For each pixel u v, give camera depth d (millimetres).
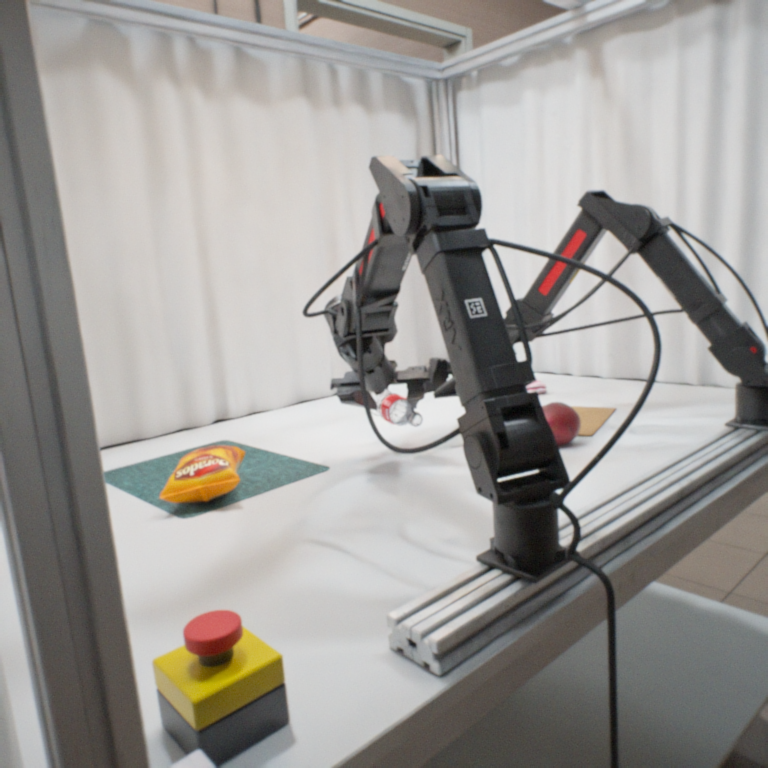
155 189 1342
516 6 3276
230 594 652
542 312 1118
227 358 1470
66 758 301
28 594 286
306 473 1026
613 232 1010
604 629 1405
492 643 533
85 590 309
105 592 308
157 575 708
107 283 1288
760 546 2218
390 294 846
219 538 797
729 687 1190
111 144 1263
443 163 713
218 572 703
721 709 1136
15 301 281
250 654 451
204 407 1433
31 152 273
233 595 649
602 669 1271
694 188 1386
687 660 1277
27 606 293
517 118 1697
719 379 1429
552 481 591
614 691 561
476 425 601
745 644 1313
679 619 1420
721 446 901
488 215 1807
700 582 2014
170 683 431
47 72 1190
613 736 569
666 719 1123
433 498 875
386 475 988
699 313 982
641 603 1496
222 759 422
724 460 843
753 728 1395
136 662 546
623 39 1439
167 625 602
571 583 611
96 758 320
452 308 623
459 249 642
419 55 3374
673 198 1420
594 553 646
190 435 1354
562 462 600
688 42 1349
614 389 1471
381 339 1025
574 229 1061
